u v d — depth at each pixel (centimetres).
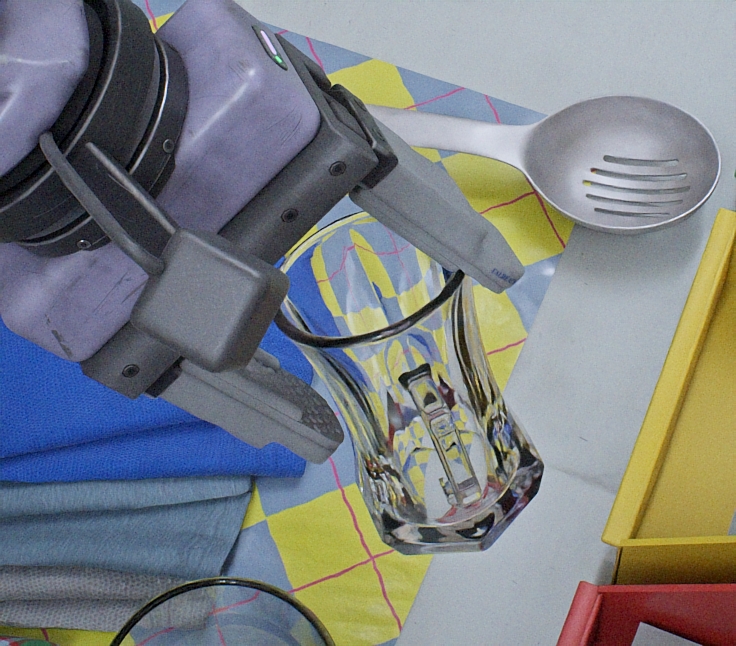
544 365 78.8
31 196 38.3
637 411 77.4
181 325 34.3
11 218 38.8
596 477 75.5
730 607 61.9
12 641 68.6
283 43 45.3
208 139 40.6
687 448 75.9
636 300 80.7
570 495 75.1
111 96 38.6
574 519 74.4
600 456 76.1
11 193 39.4
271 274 34.8
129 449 73.5
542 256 82.0
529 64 88.7
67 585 70.7
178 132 40.4
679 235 82.7
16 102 37.3
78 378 74.9
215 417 47.4
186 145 40.7
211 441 74.6
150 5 90.9
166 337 34.3
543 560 73.3
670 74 88.3
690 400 77.2
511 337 79.5
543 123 83.3
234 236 42.7
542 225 83.0
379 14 90.6
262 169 41.8
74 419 73.2
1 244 43.1
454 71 88.4
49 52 37.9
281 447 74.8
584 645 64.7
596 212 82.9
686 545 64.3
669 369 71.5
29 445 72.4
